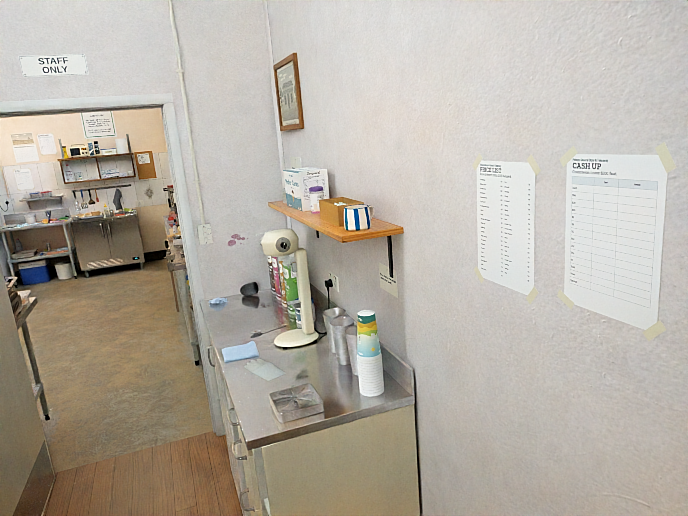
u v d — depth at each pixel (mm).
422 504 1936
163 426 3479
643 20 796
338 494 1786
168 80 2791
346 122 2033
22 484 2495
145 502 2751
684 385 832
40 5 2521
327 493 1769
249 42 2899
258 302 2973
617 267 917
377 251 1949
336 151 2195
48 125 7612
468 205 1327
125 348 4889
